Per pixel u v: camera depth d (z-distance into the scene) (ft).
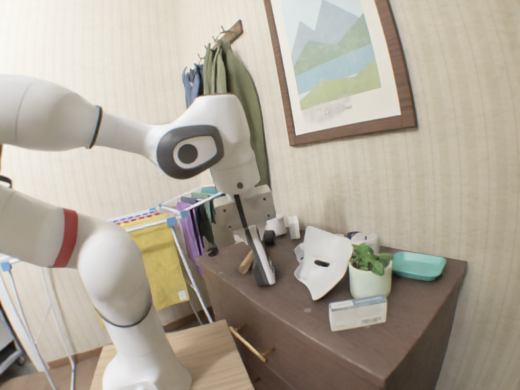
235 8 3.190
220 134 1.328
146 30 4.674
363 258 1.479
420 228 1.861
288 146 3.024
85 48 3.989
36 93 0.787
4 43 2.920
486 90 1.189
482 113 1.259
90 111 1.107
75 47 3.862
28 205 0.964
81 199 4.276
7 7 2.739
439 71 1.424
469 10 1.072
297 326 1.336
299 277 1.858
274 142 3.229
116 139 1.351
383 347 1.019
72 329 4.102
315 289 1.676
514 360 1.169
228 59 3.121
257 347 1.979
